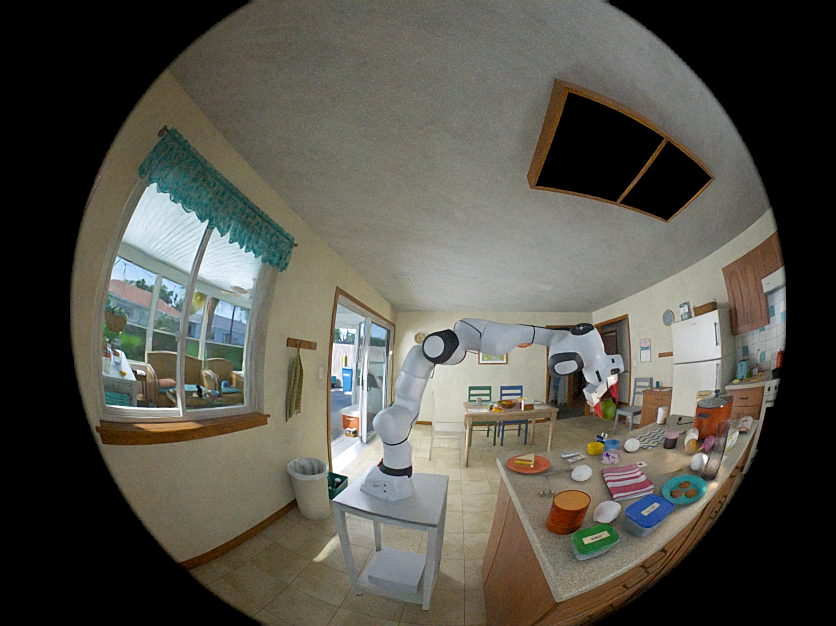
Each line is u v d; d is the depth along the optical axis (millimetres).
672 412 1202
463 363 4424
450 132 837
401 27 290
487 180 1154
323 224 1635
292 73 399
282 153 854
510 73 470
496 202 1348
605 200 964
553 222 1468
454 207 1445
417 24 279
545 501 456
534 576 214
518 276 2621
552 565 177
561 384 5417
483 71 486
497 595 293
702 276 1217
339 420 3894
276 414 1221
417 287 3239
